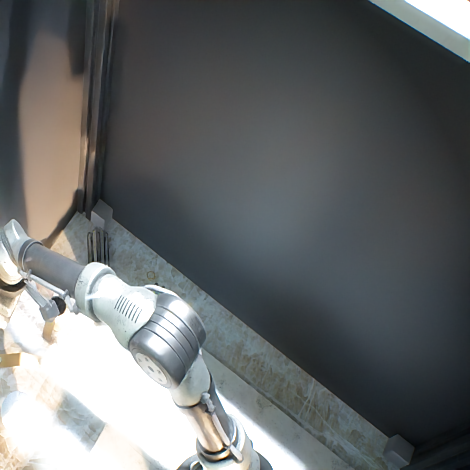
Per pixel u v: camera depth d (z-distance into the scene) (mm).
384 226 796
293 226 913
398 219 773
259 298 1101
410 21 452
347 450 1105
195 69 836
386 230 799
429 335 874
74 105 978
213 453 727
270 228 952
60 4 773
